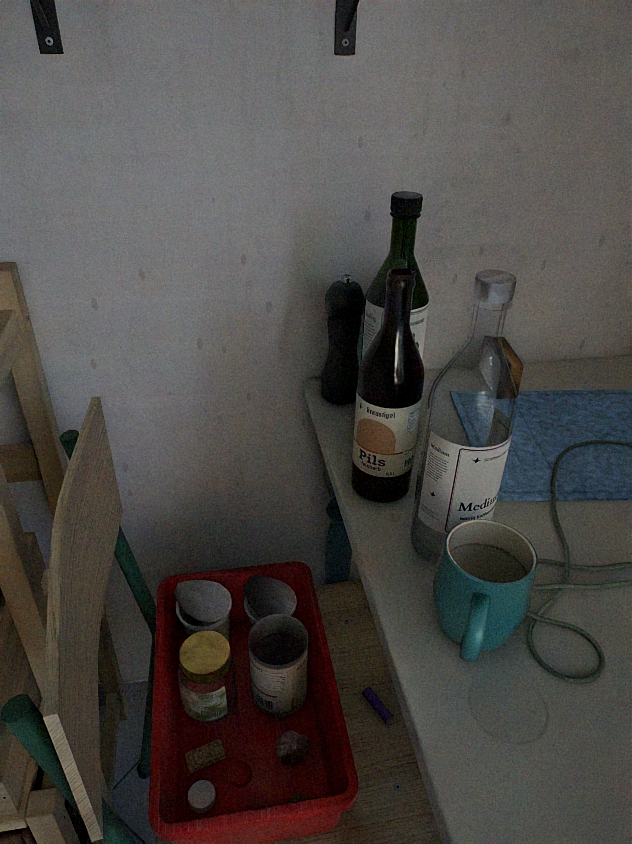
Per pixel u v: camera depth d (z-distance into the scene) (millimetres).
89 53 678
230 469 1022
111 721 1167
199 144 746
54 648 454
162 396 926
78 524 621
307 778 743
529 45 746
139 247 801
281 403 968
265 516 1091
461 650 490
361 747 779
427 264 880
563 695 515
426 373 955
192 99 719
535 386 926
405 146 786
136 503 1029
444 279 897
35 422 862
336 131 763
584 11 735
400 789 738
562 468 758
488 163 815
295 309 884
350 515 691
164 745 700
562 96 784
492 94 769
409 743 784
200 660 747
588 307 963
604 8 737
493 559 580
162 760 678
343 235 837
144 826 1111
